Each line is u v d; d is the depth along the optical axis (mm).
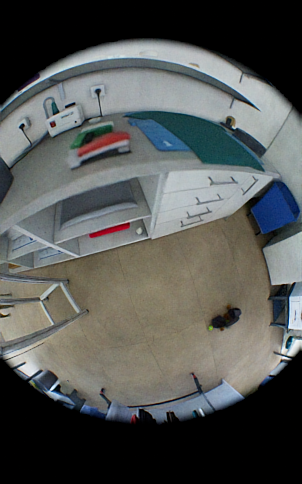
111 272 984
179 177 360
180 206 567
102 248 894
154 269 1016
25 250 491
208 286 963
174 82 289
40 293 802
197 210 685
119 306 871
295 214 665
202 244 1124
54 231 559
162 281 978
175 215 654
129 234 950
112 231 907
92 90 243
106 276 967
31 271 876
